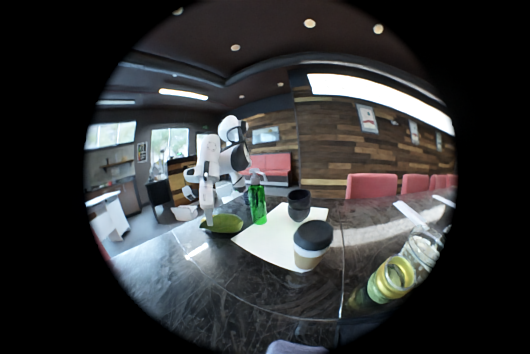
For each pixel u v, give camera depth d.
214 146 0.334
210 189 0.231
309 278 0.113
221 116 4.131
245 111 3.582
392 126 0.842
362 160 1.432
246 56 1.022
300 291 0.085
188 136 2.934
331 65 1.050
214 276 0.110
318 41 0.464
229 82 1.586
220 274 0.121
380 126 1.050
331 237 0.112
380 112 0.946
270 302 0.066
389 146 1.016
